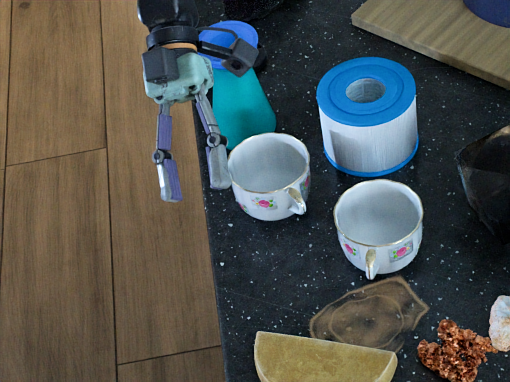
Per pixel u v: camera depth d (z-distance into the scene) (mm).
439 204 1231
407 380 1087
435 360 1085
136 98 2805
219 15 1508
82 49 2965
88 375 2262
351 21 1461
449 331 1037
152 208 2545
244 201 1211
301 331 1143
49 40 3011
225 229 1250
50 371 2282
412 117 1248
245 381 1113
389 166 1266
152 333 2309
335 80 1265
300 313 1159
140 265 2436
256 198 1196
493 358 1090
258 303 1175
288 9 1496
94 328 2339
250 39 1252
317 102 1367
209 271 2398
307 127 1341
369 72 1265
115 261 2454
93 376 2258
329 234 1224
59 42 2999
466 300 1140
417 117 1326
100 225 2533
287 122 1351
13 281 2458
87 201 2589
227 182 954
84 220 2550
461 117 1315
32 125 2792
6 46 3019
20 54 2988
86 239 2510
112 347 2300
